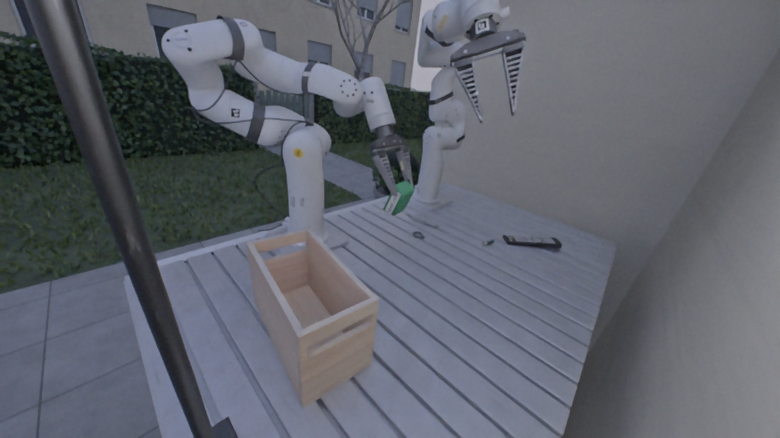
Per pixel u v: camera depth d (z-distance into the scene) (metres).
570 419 1.117
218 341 0.475
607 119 1.197
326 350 0.373
